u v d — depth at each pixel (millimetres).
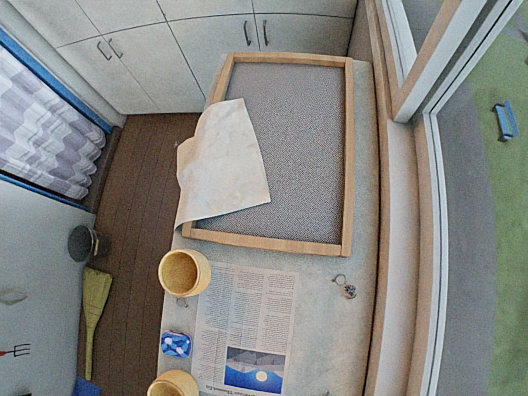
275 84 517
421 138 395
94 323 1260
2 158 759
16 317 830
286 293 416
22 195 903
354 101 514
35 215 992
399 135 432
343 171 454
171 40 967
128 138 1643
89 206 1449
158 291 1337
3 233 796
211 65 1134
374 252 427
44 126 1029
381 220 435
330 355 382
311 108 495
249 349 392
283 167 462
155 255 1398
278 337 396
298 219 434
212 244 446
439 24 240
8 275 813
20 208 894
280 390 368
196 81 1262
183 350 379
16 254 869
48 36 836
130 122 1683
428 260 337
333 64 520
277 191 450
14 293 805
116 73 1175
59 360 1070
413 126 431
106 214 1489
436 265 321
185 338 385
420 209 385
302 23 856
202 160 449
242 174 460
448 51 257
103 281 1325
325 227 428
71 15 751
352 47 857
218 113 481
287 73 525
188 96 1398
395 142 428
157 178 1535
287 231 430
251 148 471
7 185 811
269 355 387
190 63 1121
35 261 989
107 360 1219
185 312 414
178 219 436
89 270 1350
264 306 412
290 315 405
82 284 1354
